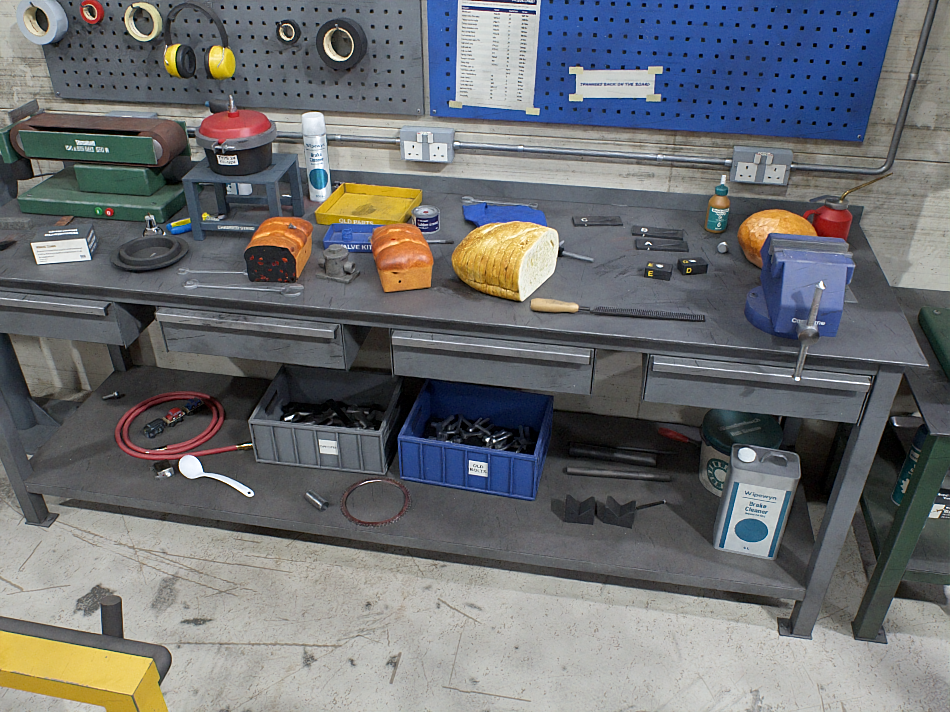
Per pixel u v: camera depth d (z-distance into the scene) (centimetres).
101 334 204.7
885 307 183.4
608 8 202.0
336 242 205.5
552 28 207.1
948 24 191.8
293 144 240.4
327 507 232.7
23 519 254.5
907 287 229.2
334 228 215.1
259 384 283.8
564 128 222.9
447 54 215.5
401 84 222.1
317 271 198.5
